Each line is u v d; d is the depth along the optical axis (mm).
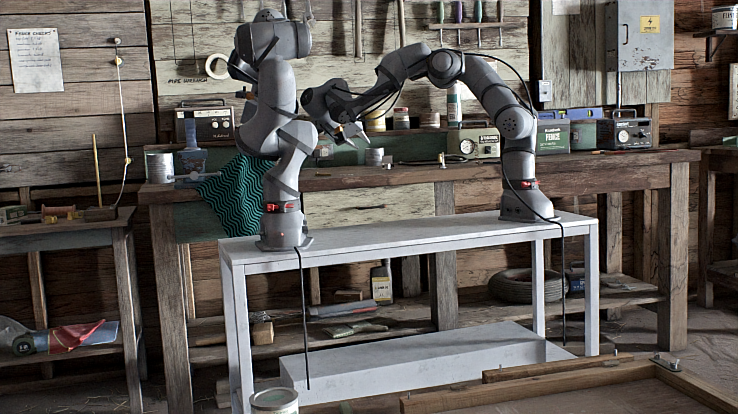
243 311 2038
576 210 3729
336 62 3211
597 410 1651
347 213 2699
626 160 2932
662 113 3780
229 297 2373
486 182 2834
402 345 2464
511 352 2416
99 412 2811
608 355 1894
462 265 3606
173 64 3041
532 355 2444
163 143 3091
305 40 1971
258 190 2573
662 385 1773
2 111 2901
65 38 2925
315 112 2538
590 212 3750
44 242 2611
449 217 2570
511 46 3407
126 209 2978
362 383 2257
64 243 2629
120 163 3039
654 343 3262
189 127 2505
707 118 3852
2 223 2692
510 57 3413
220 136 3030
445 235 2221
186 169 2464
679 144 3727
